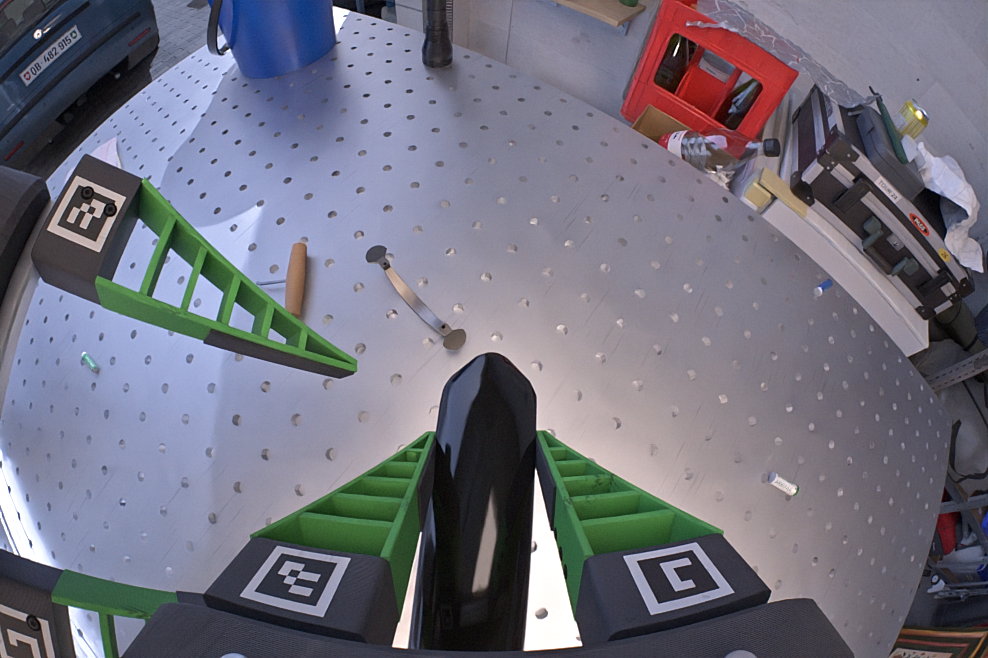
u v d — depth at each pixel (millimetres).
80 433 309
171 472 312
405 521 88
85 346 358
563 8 1062
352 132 525
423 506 110
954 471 503
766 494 331
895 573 252
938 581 643
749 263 464
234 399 355
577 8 833
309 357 112
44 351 345
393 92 570
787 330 422
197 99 574
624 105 806
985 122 306
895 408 374
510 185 491
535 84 597
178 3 2784
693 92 740
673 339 410
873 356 410
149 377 354
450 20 1244
